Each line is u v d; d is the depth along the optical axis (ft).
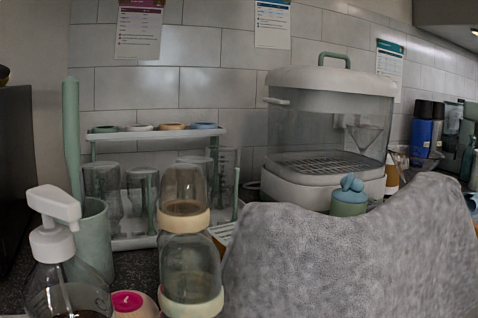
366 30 3.028
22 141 1.689
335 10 2.828
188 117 2.527
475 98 4.263
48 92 2.071
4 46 1.832
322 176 1.989
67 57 2.070
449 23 2.823
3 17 1.767
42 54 1.982
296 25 2.705
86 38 2.067
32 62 1.963
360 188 1.687
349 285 0.900
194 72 2.460
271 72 2.161
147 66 2.305
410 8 3.278
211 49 2.468
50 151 2.173
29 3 1.831
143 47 2.253
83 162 2.271
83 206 1.299
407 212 1.008
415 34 3.349
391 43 3.204
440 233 1.030
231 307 1.087
